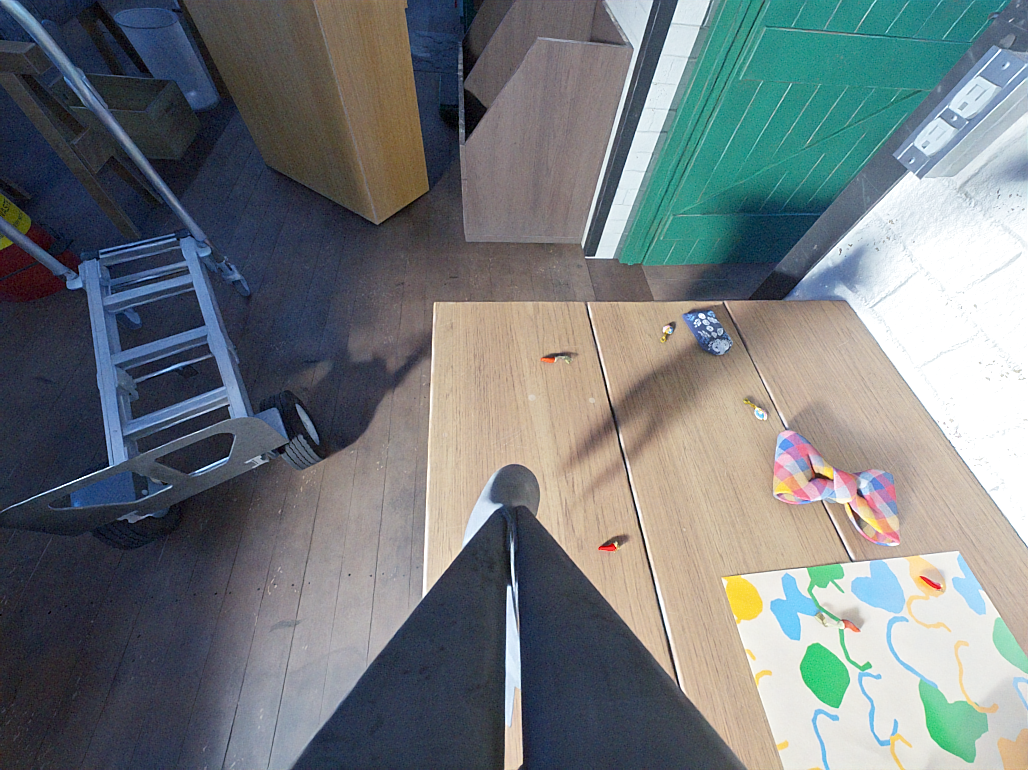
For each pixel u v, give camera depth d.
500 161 1.540
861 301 0.554
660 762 0.051
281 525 1.120
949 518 0.402
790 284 0.669
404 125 1.668
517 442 0.396
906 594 0.356
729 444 0.421
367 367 1.433
